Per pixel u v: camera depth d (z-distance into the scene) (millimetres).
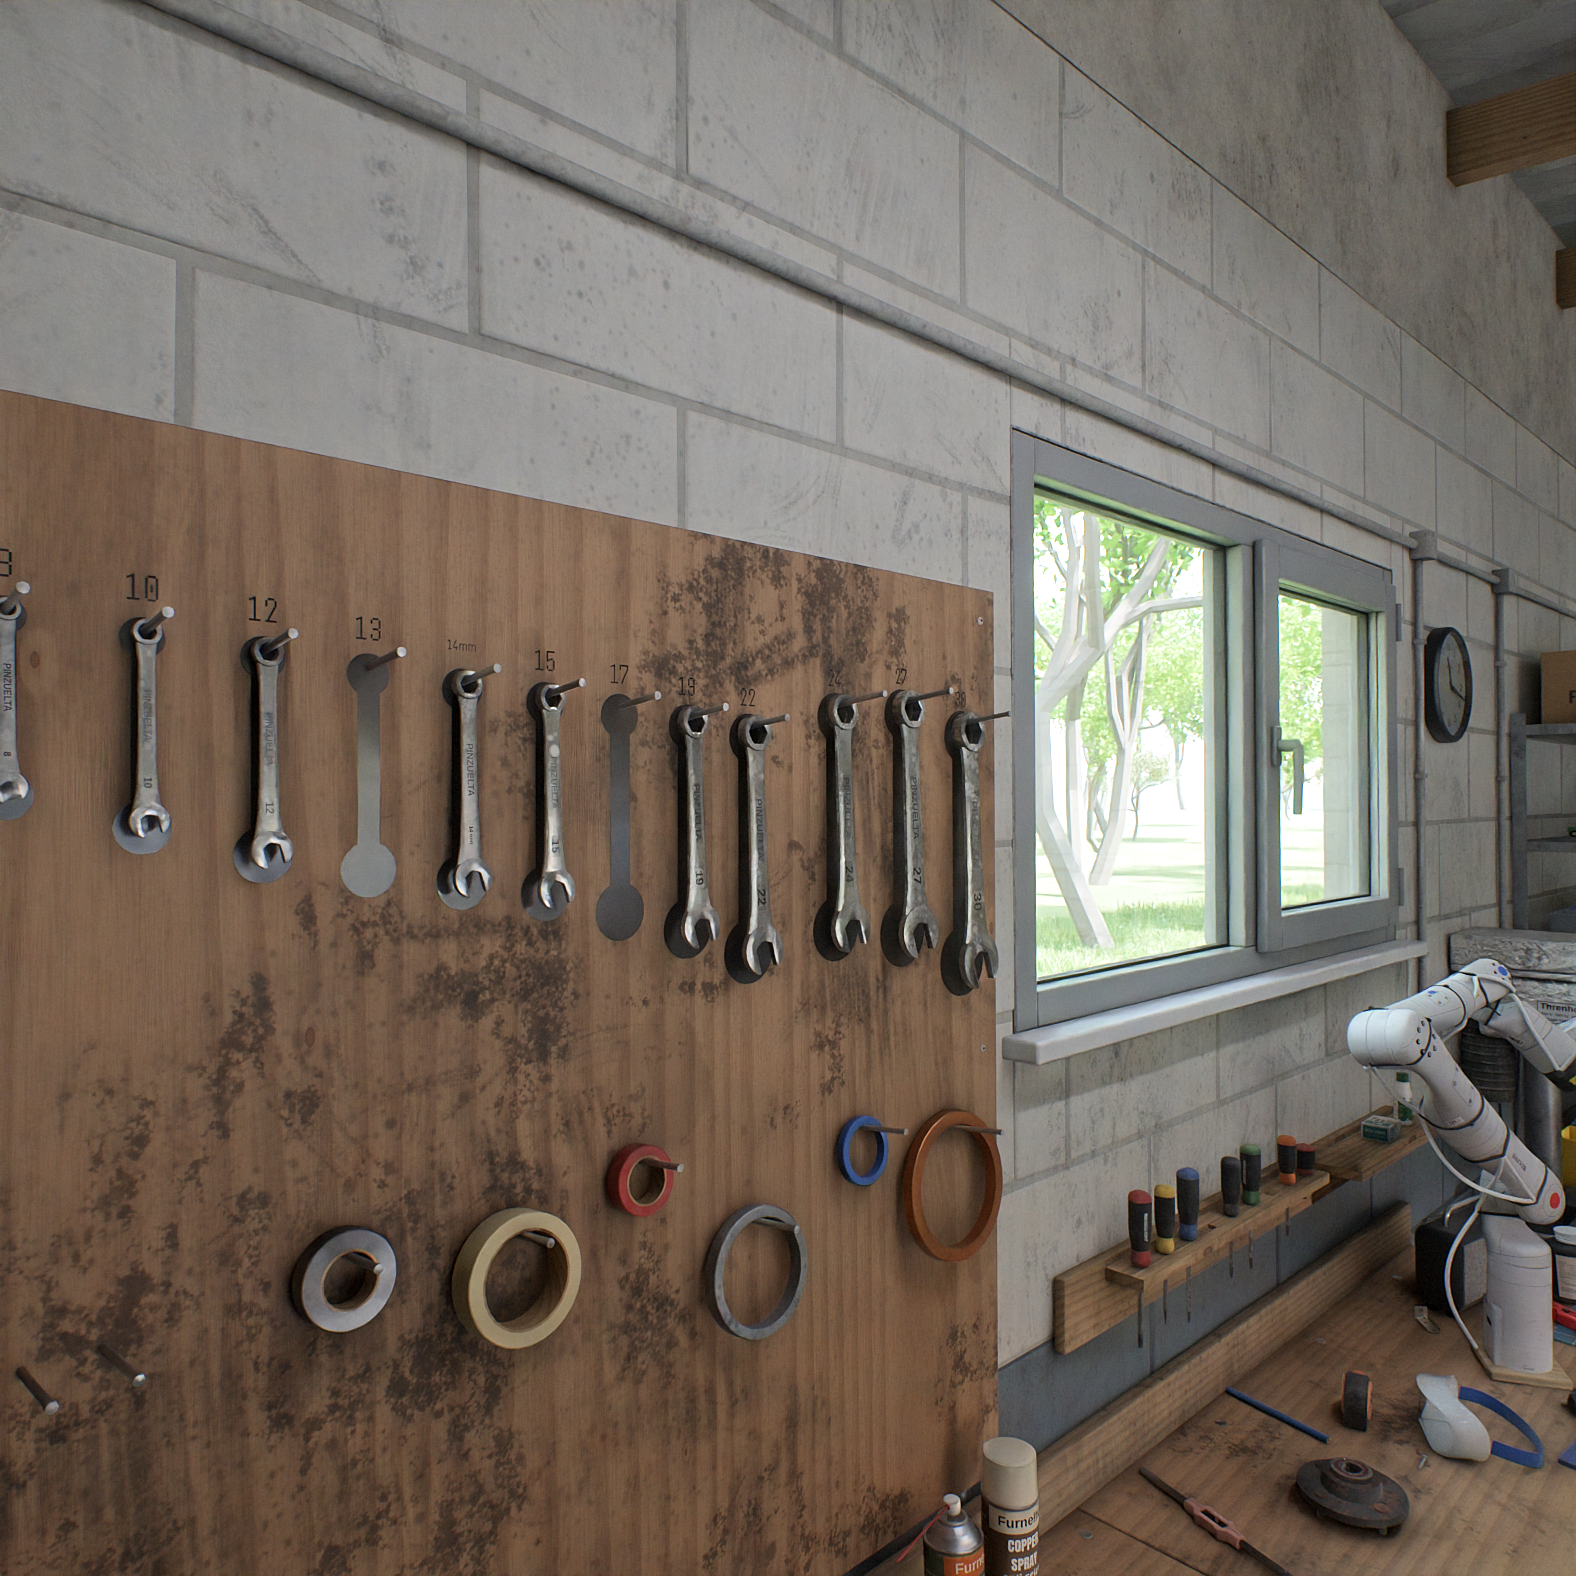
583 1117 1007
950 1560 1205
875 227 1318
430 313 937
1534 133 2617
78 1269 740
